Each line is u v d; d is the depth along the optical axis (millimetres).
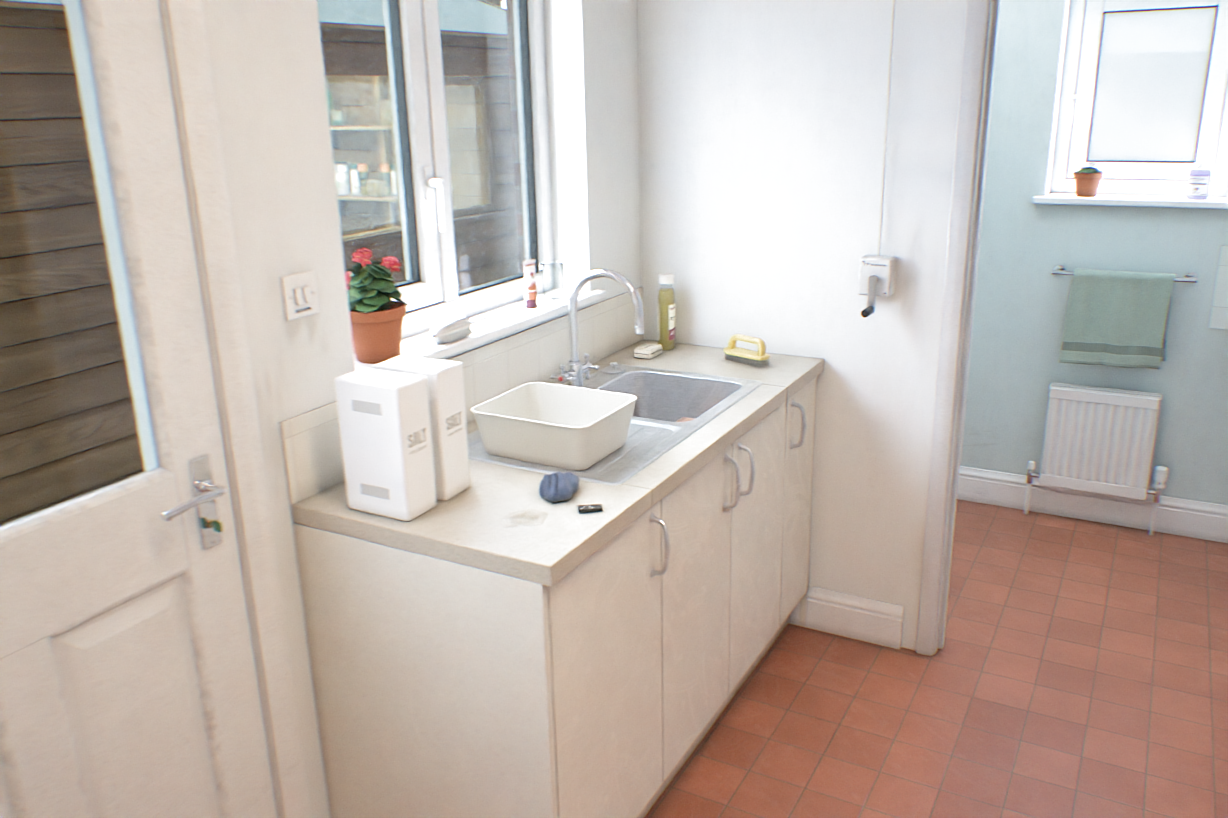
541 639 1772
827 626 3231
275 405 1939
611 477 2101
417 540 1856
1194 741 2662
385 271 2178
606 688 2014
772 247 2990
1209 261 3591
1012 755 2623
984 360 4067
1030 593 3456
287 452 1972
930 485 2939
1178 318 3688
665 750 2333
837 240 2889
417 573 1880
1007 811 2421
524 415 2405
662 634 2233
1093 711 2799
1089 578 3551
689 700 2428
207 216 1735
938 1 2590
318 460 2050
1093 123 3776
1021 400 4039
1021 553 3752
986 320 4021
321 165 1966
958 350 2801
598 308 2997
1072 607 3357
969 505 4193
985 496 4199
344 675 2069
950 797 2473
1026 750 2641
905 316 2853
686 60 2962
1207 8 3510
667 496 2159
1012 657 3072
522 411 2399
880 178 2783
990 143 3835
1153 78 3644
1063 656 3071
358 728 2094
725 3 2859
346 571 1977
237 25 1753
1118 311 3694
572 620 1850
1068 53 3732
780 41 2813
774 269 3006
